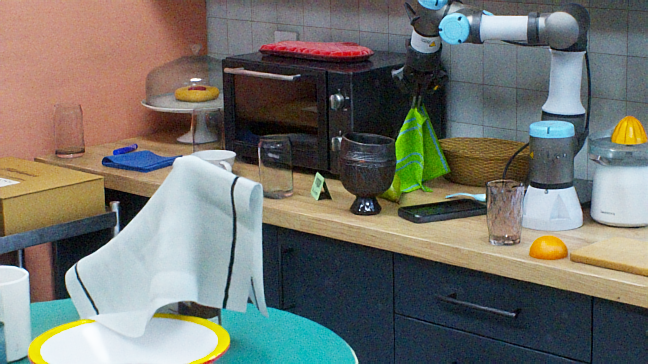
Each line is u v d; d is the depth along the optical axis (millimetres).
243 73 3650
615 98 3384
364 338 3248
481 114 3658
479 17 3086
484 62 3624
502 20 3078
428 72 3339
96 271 1871
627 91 3358
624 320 2769
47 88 3951
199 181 1762
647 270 2728
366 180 3187
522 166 3441
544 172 3063
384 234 3098
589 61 3415
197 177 1760
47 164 3712
